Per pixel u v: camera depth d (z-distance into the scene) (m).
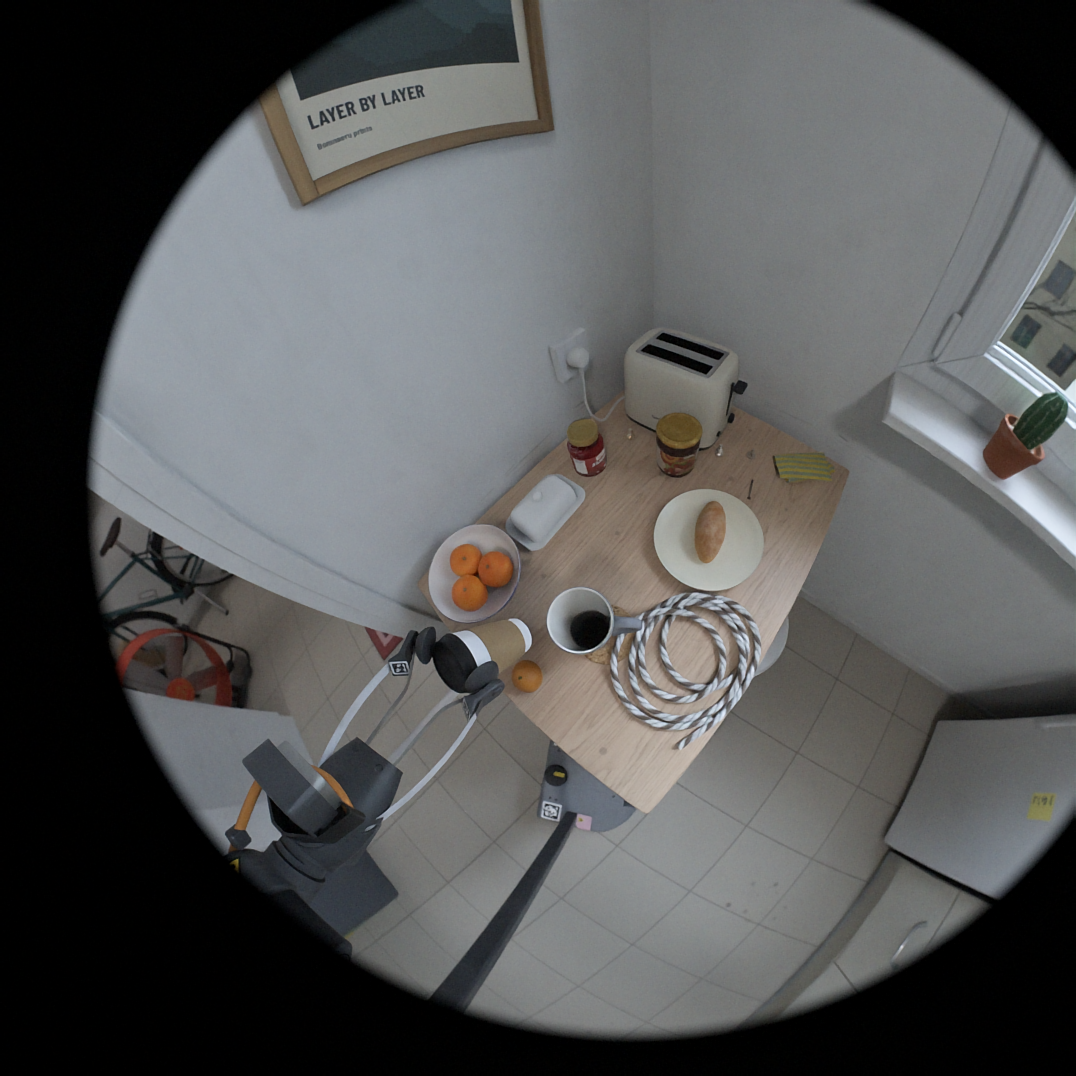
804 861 0.631
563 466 0.675
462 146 0.221
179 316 0.095
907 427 0.383
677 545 0.562
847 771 0.804
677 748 0.390
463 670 0.252
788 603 0.500
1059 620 0.376
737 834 0.734
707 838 0.736
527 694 0.439
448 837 0.709
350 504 0.370
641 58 0.248
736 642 0.473
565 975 0.388
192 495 0.159
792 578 0.523
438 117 0.174
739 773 0.864
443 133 0.192
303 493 0.298
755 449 0.680
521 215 0.344
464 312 0.377
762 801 0.794
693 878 0.648
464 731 0.206
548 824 0.778
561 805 0.719
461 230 0.298
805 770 0.836
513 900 0.282
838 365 0.529
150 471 0.108
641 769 0.375
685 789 0.848
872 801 0.714
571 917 0.558
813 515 0.587
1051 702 0.457
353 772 0.130
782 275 0.476
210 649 0.762
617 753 0.389
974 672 0.714
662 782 0.362
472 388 0.462
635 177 0.432
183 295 0.090
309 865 0.062
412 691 1.029
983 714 0.767
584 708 0.428
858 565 0.863
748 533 0.563
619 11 0.162
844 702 0.955
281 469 0.260
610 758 0.385
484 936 0.182
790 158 0.308
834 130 0.236
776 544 0.560
